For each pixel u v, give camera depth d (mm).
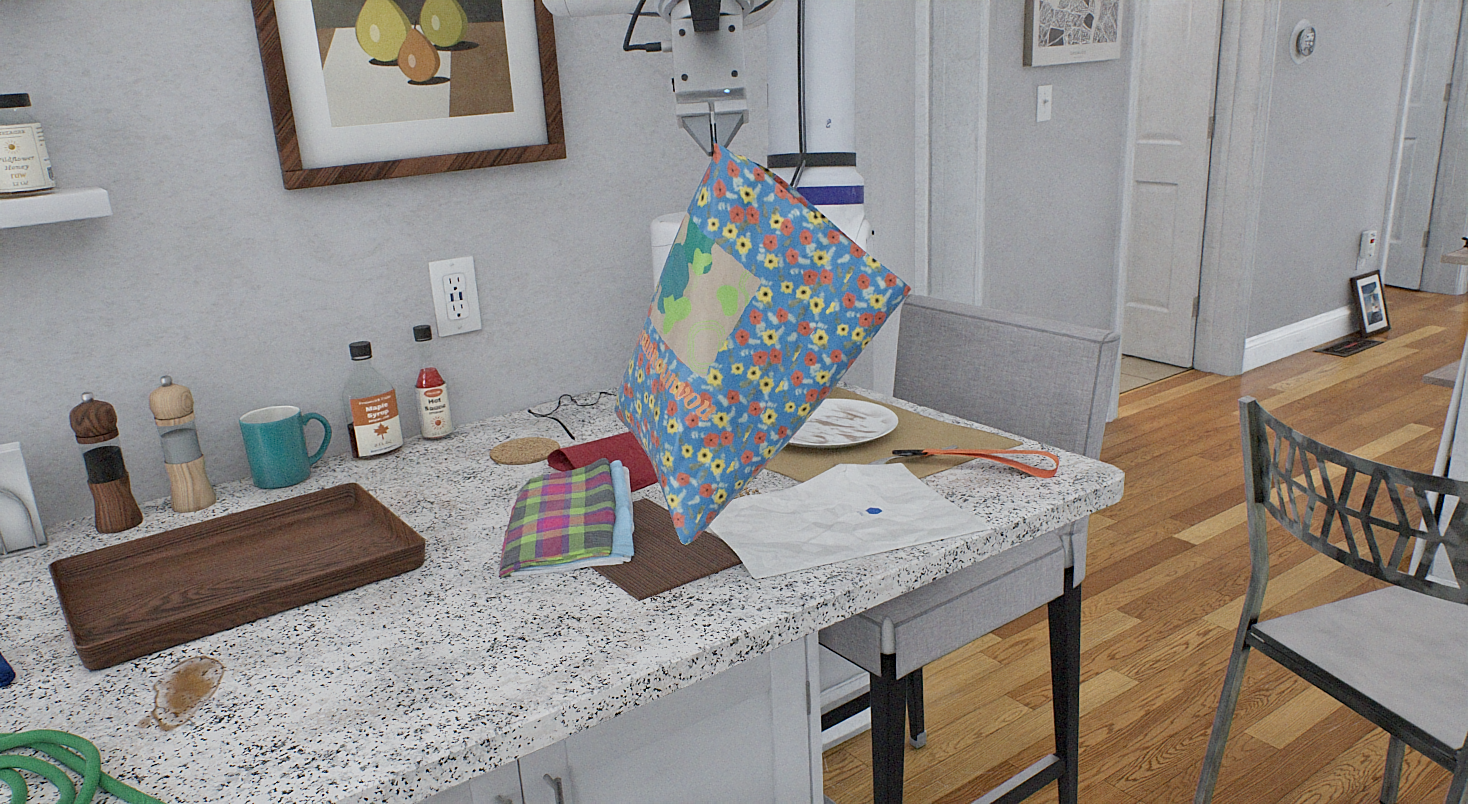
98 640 1100
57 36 1297
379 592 1175
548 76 1638
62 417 1392
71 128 1326
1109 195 3955
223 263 1460
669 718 1387
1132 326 4997
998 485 1360
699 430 994
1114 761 2282
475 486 1454
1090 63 3730
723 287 984
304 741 920
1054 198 3785
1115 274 4066
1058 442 1801
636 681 992
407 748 903
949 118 3191
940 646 1659
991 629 1729
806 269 1002
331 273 1545
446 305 1648
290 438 1474
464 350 1688
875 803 1712
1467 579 1456
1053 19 3518
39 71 1294
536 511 1311
